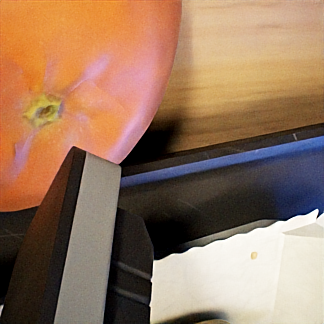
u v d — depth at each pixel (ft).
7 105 0.367
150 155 0.656
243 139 0.663
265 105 0.673
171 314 0.775
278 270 0.803
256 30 0.619
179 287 0.753
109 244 0.282
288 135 0.619
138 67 0.392
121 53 0.379
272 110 0.680
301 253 0.771
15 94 0.365
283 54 0.645
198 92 0.635
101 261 0.273
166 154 0.645
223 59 0.624
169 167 0.581
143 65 0.394
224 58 0.623
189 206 0.694
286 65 0.654
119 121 0.408
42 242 0.296
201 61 0.616
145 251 0.310
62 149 0.400
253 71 0.644
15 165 0.392
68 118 0.392
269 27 0.622
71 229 0.278
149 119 0.433
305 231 0.735
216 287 0.777
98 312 0.253
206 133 0.666
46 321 0.239
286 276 0.803
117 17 0.367
